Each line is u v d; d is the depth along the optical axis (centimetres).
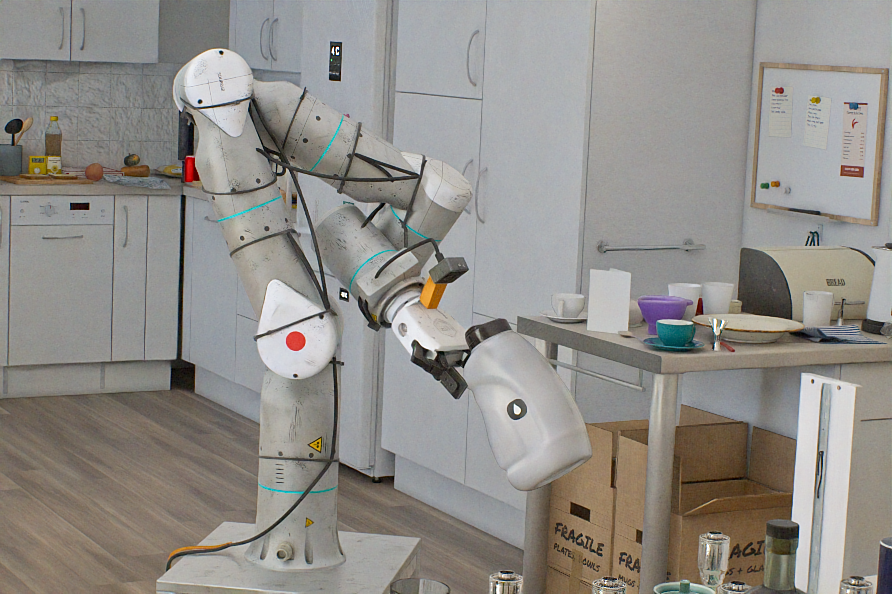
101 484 679.4
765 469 482.7
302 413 297.9
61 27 835.1
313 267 718.9
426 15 650.6
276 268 289.6
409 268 292.3
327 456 300.9
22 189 807.4
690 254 593.3
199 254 832.3
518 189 601.8
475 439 629.1
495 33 611.5
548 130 585.8
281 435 298.8
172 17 892.2
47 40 832.9
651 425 442.8
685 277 593.6
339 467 722.3
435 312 293.9
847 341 467.9
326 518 302.3
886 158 544.2
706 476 483.7
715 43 587.1
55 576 564.7
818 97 566.3
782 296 499.5
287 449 298.7
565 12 575.9
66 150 875.8
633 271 584.0
